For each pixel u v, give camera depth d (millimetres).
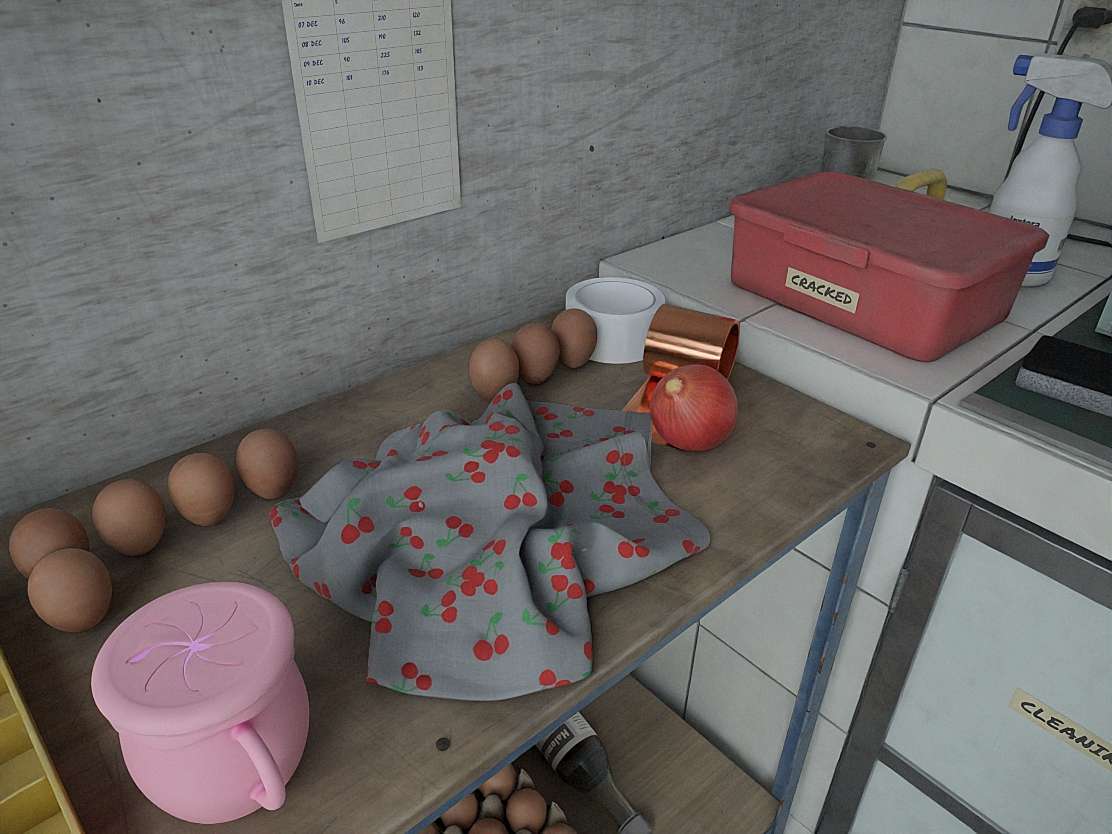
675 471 662
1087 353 696
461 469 543
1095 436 636
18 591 539
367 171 692
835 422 727
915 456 718
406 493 542
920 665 790
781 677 965
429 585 521
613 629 520
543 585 513
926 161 1189
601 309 873
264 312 686
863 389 727
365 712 465
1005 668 721
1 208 531
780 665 959
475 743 449
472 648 487
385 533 525
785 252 805
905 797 868
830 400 758
